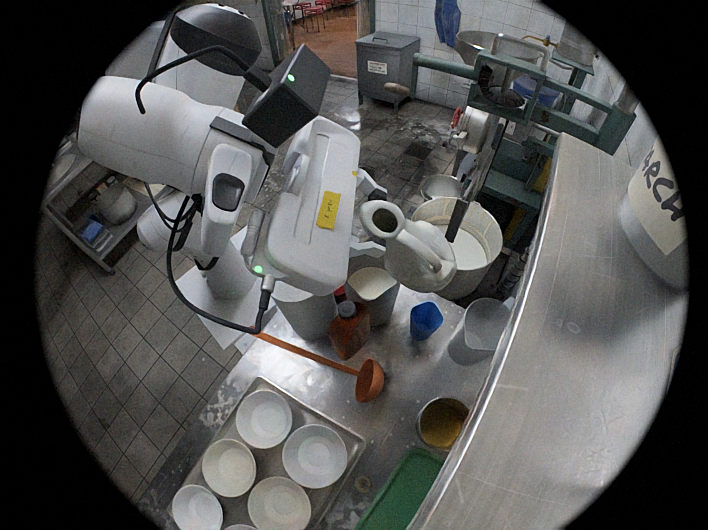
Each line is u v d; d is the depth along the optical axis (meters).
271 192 2.156
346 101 2.888
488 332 0.681
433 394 0.611
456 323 0.697
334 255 0.251
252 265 0.223
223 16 0.198
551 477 0.102
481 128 1.116
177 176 0.210
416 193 2.102
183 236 0.608
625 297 0.147
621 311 0.142
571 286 0.153
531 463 0.107
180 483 0.504
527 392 0.124
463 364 0.643
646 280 0.152
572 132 0.523
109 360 1.470
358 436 0.553
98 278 1.798
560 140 0.235
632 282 0.152
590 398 0.119
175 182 0.217
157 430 1.274
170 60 0.209
